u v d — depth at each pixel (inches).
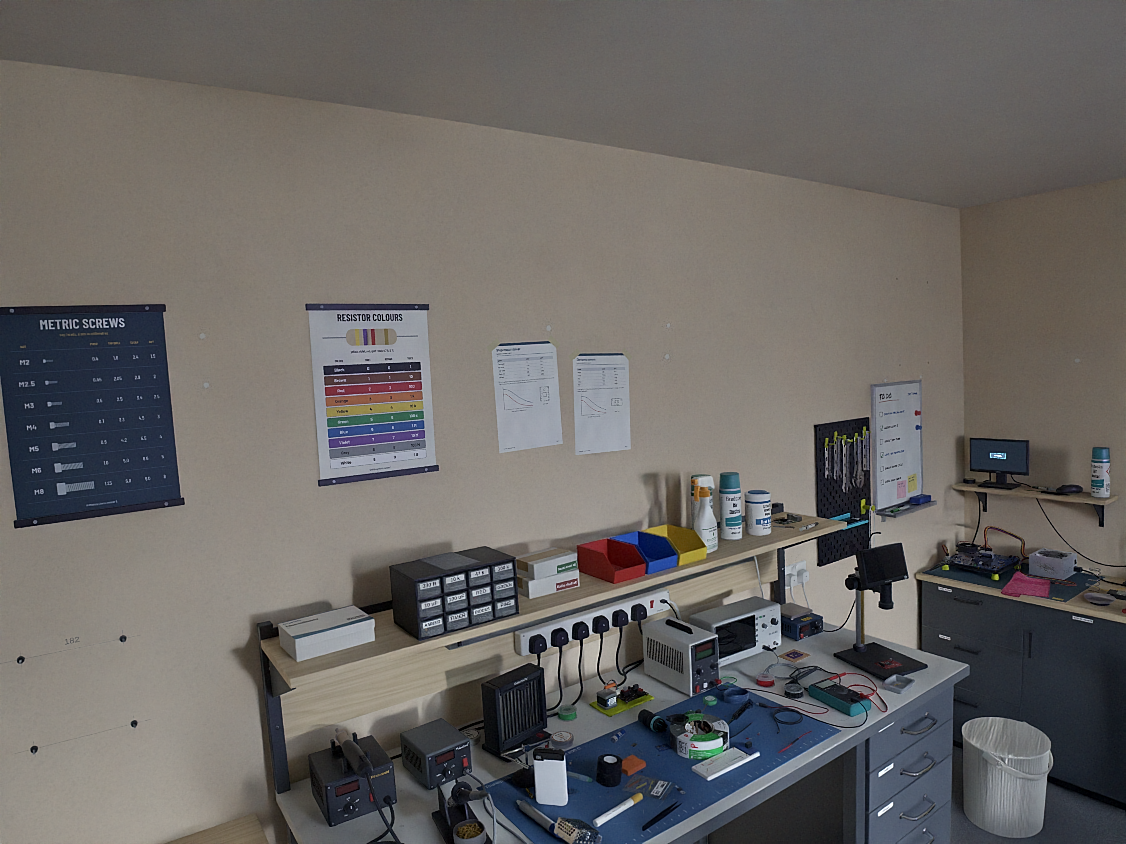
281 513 64.25
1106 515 116.22
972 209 130.16
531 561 70.47
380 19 50.35
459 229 73.52
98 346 55.53
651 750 67.33
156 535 58.45
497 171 75.83
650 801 59.30
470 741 69.67
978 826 103.46
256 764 63.43
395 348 69.83
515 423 78.02
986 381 130.97
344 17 49.68
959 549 125.91
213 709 61.27
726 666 85.14
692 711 73.84
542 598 69.40
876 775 72.66
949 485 132.61
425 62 58.16
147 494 57.86
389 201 69.15
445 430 73.33
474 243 74.56
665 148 86.32
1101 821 101.66
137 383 57.21
